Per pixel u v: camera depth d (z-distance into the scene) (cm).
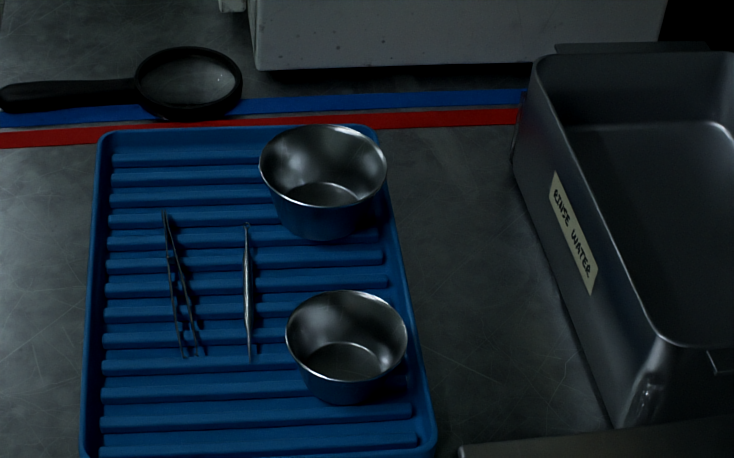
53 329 70.4
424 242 79.0
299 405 67.5
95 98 86.3
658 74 82.8
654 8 91.5
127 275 73.8
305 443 64.6
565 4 89.8
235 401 67.3
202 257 74.5
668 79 83.3
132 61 91.3
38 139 83.3
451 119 89.1
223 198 78.9
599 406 69.8
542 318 74.8
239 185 81.0
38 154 82.2
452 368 71.1
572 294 73.7
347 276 74.4
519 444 35.3
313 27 87.3
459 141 87.3
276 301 73.3
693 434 36.0
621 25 92.1
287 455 64.6
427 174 84.2
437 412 68.5
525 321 74.5
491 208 82.1
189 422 64.9
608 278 67.5
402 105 89.8
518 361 72.0
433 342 72.5
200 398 66.8
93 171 81.4
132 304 72.0
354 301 68.7
